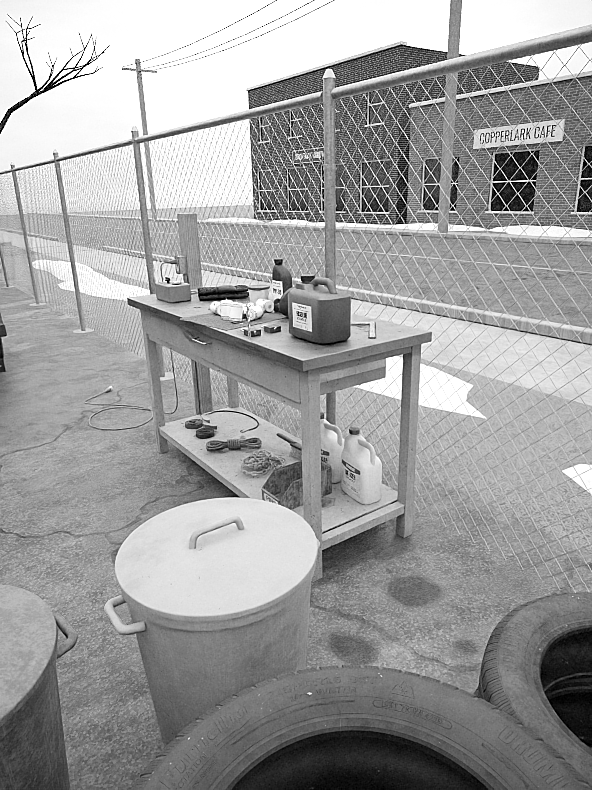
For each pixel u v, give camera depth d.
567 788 0.708
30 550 2.445
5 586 1.317
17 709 1.015
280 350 1.945
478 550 2.357
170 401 4.169
